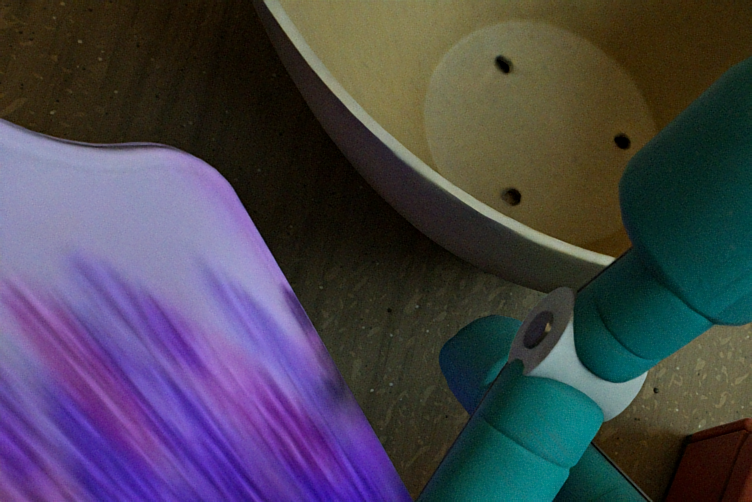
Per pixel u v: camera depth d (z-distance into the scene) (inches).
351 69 9.03
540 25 11.37
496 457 3.62
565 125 11.29
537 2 11.16
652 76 11.64
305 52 5.64
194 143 9.68
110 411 6.26
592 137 11.41
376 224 10.29
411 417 10.05
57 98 9.26
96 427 6.23
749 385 11.89
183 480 6.82
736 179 2.97
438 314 10.38
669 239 3.18
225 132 9.82
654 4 11.20
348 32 9.04
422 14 10.23
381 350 10.05
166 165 5.94
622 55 11.65
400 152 5.77
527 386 3.64
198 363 6.57
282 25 5.62
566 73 11.42
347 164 10.28
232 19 10.07
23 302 5.66
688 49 11.31
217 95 9.86
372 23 9.49
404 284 10.29
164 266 6.16
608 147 11.47
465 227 6.32
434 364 10.26
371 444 7.97
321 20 8.45
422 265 10.41
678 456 11.28
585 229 11.13
